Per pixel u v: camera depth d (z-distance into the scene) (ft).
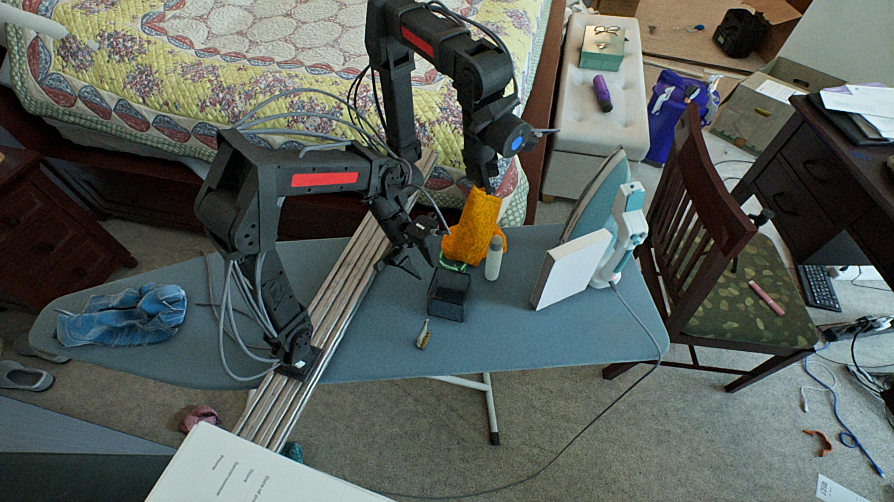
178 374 2.601
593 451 4.565
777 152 4.732
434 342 2.694
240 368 2.616
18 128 5.451
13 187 4.512
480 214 2.761
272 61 4.706
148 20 4.950
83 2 4.824
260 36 5.107
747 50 9.378
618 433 4.672
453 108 4.111
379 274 3.032
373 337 2.725
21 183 4.582
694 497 4.278
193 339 2.747
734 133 7.552
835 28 6.898
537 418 4.791
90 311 2.885
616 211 2.472
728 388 4.881
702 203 3.022
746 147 7.511
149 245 6.520
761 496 4.269
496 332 2.727
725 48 9.557
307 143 4.477
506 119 1.976
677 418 4.755
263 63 4.705
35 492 2.797
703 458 4.497
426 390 5.020
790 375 5.028
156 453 3.955
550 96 5.717
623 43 6.516
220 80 4.515
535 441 4.641
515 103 1.930
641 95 6.113
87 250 5.477
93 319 2.623
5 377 4.981
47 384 5.089
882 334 5.324
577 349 2.641
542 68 6.169
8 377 5.206
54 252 5.084
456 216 4.817
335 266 2.962
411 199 3.356
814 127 4.135
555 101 6.835
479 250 2.963
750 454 4.510
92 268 5.596
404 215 2.415
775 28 9.037
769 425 4.686
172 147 5.064
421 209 5.075
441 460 4.545
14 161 4.493
